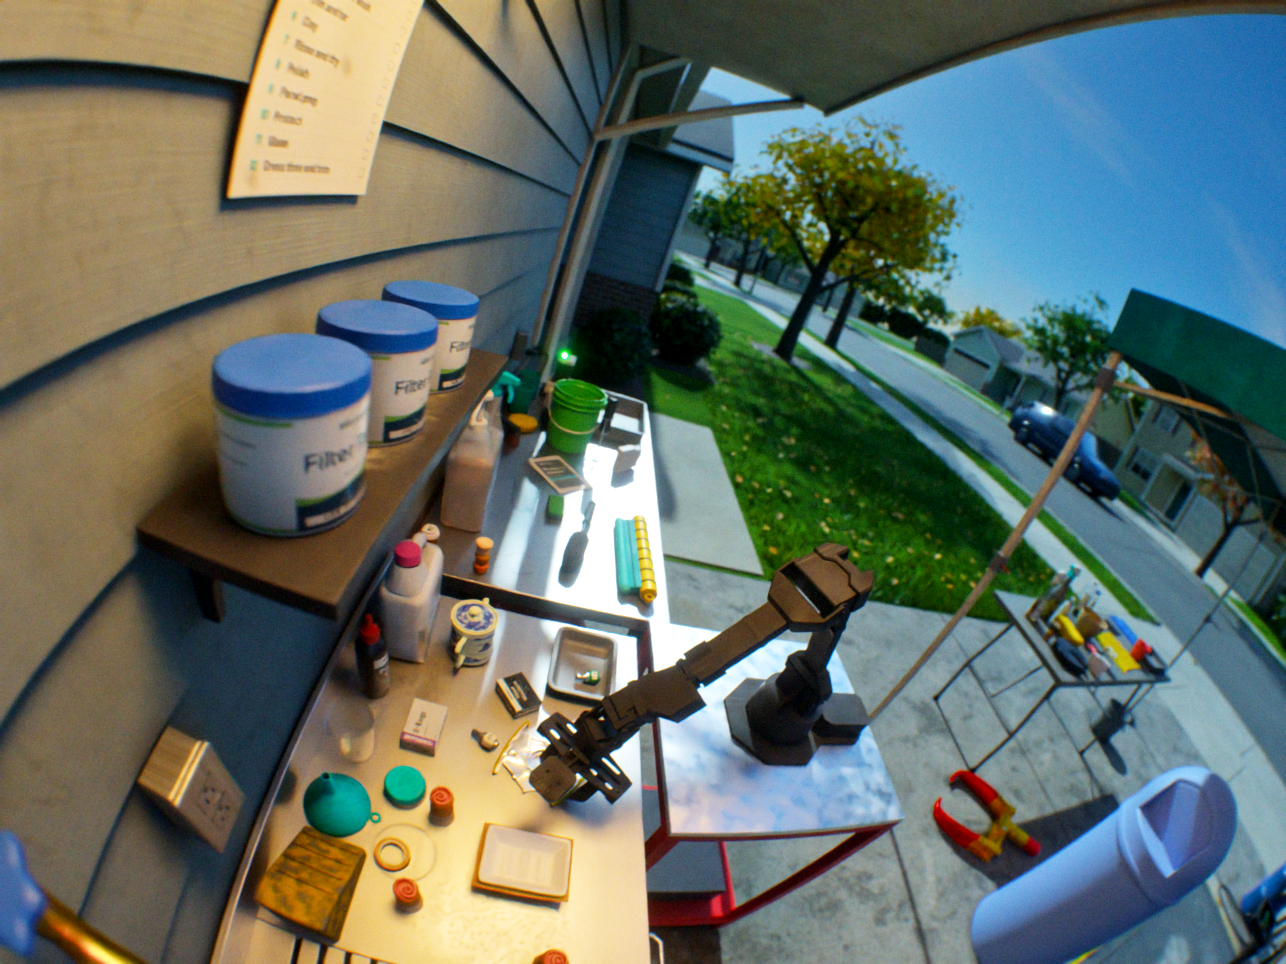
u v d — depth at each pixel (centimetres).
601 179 216.2
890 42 100.2
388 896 43.7
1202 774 73.5
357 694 68.1
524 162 102.0
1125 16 35.8
